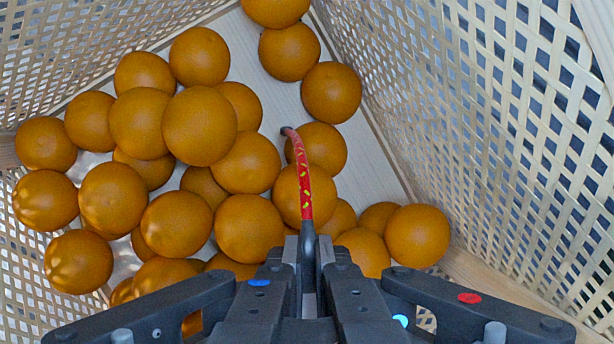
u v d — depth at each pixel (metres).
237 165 0.273
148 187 0.307
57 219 0.276
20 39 0.187
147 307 0.102
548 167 0.407
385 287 0.122
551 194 0.150
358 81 0.312
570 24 0.097
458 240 0.303
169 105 0.246
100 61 0.285
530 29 0.113
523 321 0.090
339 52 0.332
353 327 0.078
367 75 0.296
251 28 0.341
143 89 0.267
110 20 0.232
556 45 0.107
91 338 0.085
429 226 0.277
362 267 0.281
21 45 0.194
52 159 0.290
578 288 0.163
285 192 0.281
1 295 0.226
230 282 0.121
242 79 0.344
